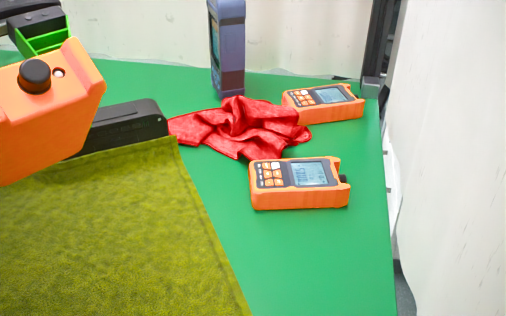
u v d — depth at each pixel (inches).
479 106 12.62
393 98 25.99
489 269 10.00
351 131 26.82
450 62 14.59
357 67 31.92
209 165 23.95
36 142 10.44
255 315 16.70
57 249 18.92
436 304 12.95
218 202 21.63
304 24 30.63
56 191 21.85
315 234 20.04
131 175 22.91
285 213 21.09
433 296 13.48
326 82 31.85
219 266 18.33
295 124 26.18
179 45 33.19
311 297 17.37
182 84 31.26
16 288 17.32
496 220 9.73
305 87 31.20
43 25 13.42
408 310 50.01
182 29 32.34
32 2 13.52
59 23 13.78
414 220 17.24
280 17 31.32
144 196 21.65
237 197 21.94
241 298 17.11
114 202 21.30
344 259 18.92
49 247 19.00
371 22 28.34
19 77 8.93
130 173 23.00
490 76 12.05
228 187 22.53
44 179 21.93
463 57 13.44
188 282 17.67
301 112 26.50
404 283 52.96
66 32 13.48
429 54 20.10
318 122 27.31
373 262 18.81
